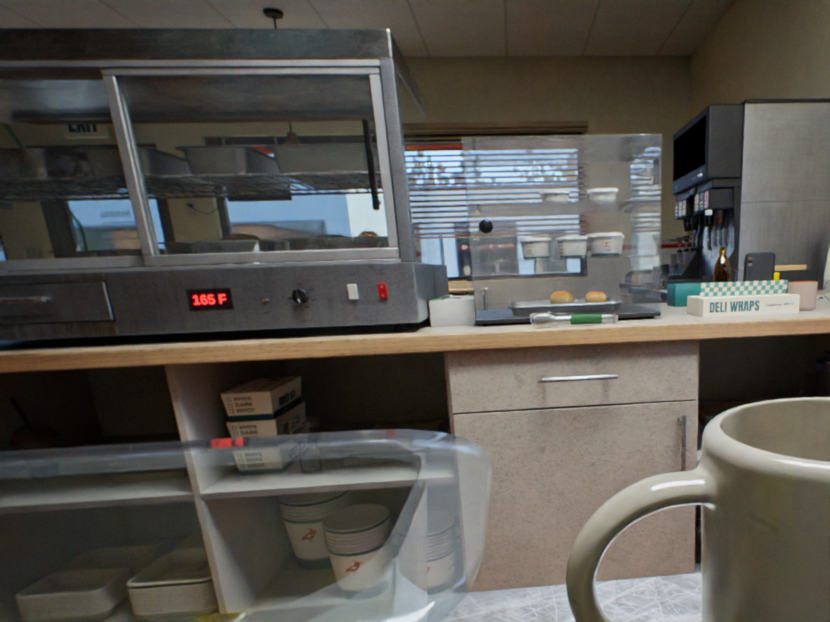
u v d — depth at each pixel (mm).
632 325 1416
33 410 1738
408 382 2085
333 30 1229
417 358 2066
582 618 171
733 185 2535
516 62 4583
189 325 1352
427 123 4575
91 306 1316
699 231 3012
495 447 1479
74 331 1330
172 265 1324
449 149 4671
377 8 3667
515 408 1457
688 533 1603
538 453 1495
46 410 1786
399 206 1333
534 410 1464
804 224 2612
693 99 4693
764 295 1588
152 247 1310
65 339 1569
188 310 1344
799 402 207
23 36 1175
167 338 1496
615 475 1534
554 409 1469
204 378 1499
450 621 239
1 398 1633
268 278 1344
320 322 1382
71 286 1301
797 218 2602
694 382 1489
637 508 164
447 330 1447
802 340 2201
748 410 202
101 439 1989
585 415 1481
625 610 243
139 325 1341
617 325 1422
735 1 3756
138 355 1311
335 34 1231
